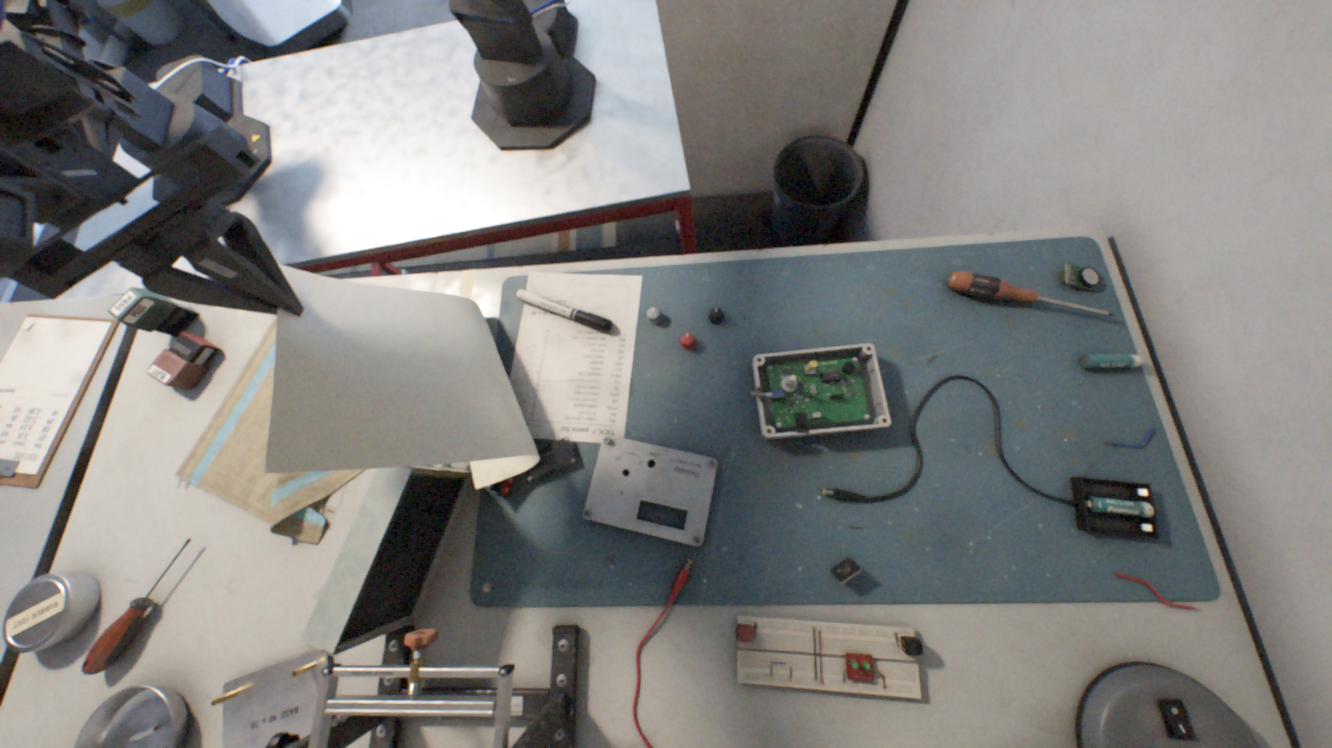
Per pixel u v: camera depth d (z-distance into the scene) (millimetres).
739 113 1259
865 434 465
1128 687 367
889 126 1126
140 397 561
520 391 513
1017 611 408
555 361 520
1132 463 434
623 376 507
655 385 501
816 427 466
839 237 1513
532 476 474
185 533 502
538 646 435
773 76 1149
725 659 418
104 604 487
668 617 432
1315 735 363
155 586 474
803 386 469
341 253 673
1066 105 578
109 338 589
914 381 476
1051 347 474
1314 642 361
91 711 455
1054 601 406
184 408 550
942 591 416
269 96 789
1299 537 367
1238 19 390
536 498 476
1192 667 384
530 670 430
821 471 458
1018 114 666
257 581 479
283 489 485
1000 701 389
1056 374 465
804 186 1493
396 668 343
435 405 405
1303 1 348
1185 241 443
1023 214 667
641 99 708
